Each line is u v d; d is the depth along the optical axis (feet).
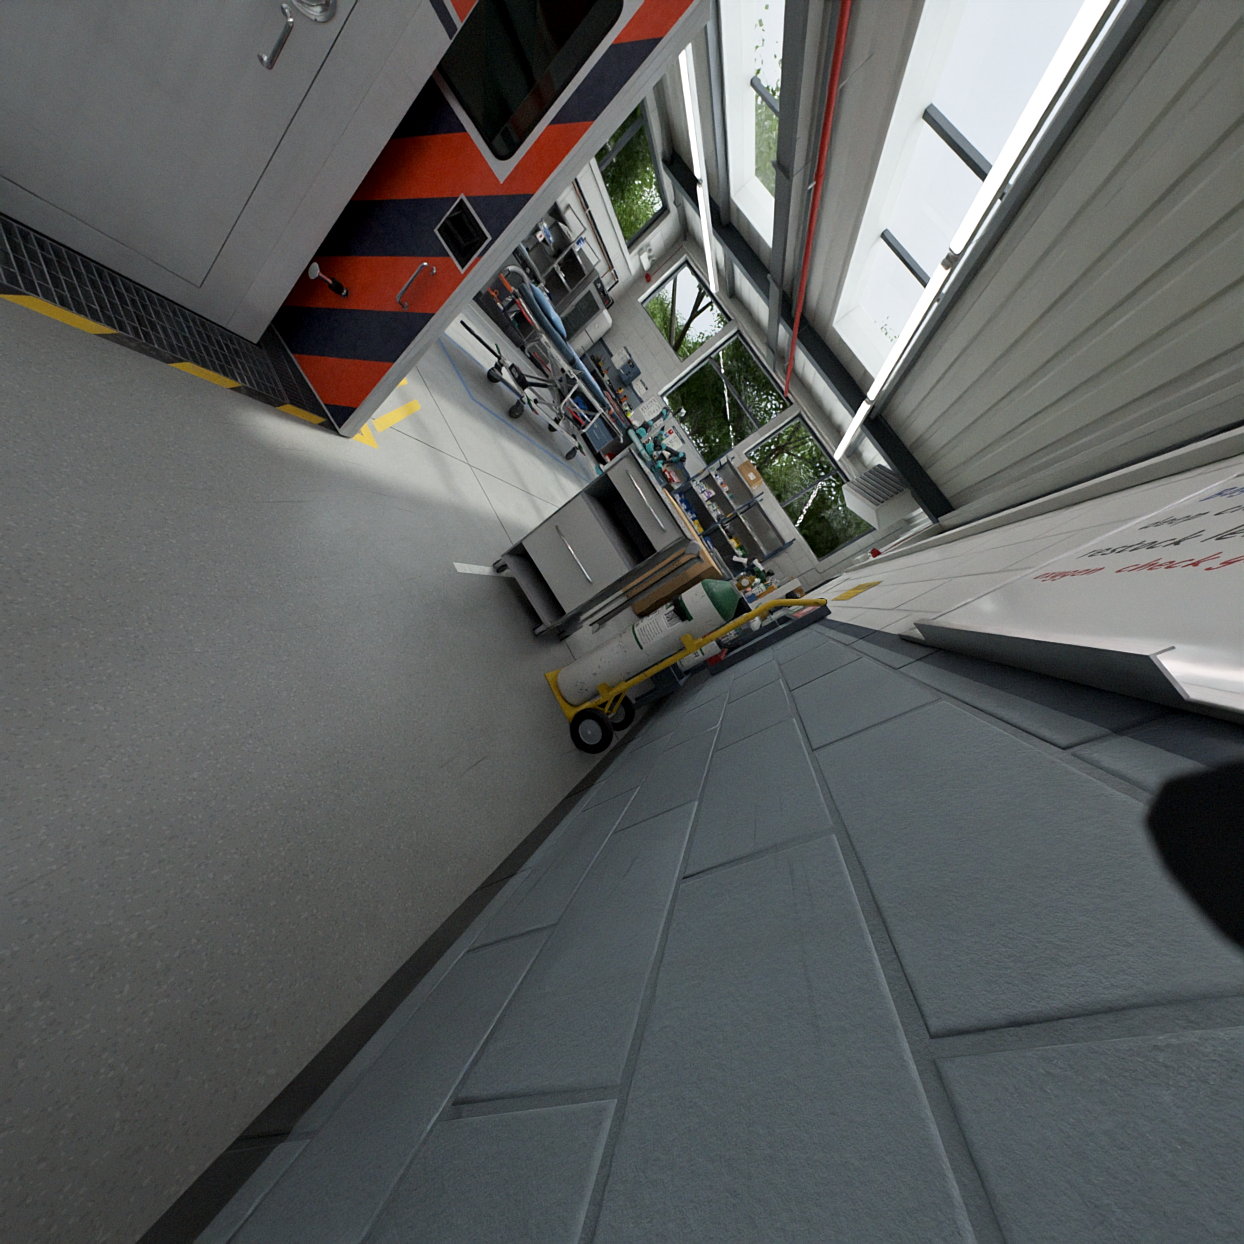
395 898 2.592
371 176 3.930
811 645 5.012
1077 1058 0.605
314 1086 1.684
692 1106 0.829
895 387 12.392
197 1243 1.229
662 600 11.238
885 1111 0.665
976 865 0.989
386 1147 1.171
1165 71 4.776
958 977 0.787
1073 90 5.271
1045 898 0.836
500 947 1.940
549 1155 0.892
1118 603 1.747
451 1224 0.869
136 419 2.849
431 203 3.799
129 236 3.232
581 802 3.816
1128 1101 0.545
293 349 4.565
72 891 1.650
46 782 1.737
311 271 3.919
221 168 3.163
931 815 1.226
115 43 2.541
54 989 1.513
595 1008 1.231
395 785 2.983
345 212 4.080
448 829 3.146
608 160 16.342
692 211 18.751
